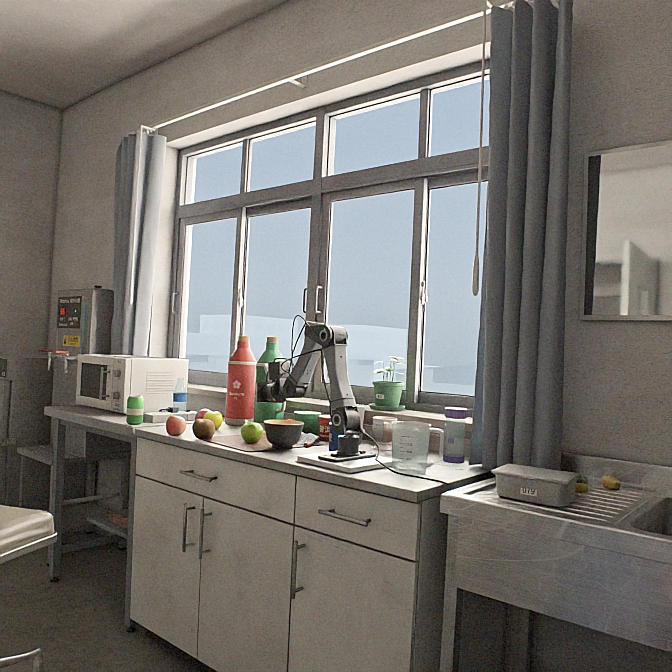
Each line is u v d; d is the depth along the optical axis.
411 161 2.421
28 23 3.025
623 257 1.761
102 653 2.234
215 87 3.085
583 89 1.872
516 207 1.796
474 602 1.771
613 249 1.780
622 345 1.768
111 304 3.297
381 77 2.421
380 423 2.119
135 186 3.160
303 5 2.698
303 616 1.751
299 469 1.771
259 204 3.051
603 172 1.807
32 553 3.228
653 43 1.740
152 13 2.908
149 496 2.282
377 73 2.406
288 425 1.983
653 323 1.715
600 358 1.807
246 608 1.909
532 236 1.751
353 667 1.626
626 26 1.792
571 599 1.287
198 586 2.070
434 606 1.593
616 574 1.230
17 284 4.022
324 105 2.734
